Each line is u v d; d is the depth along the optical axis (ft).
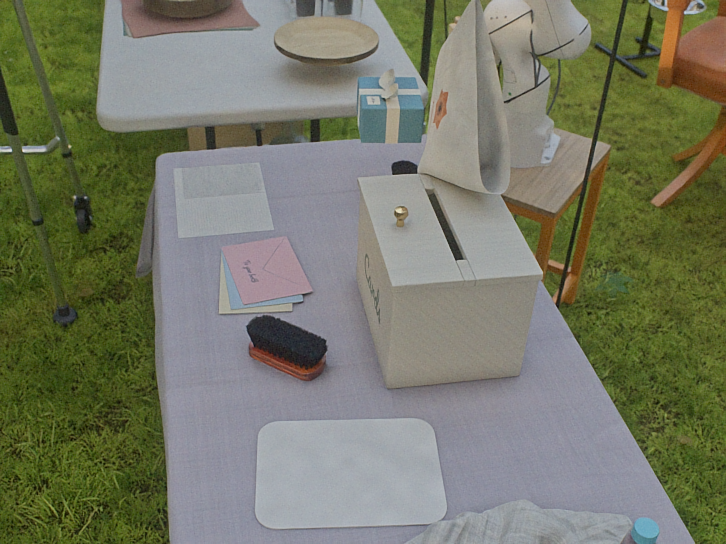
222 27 7.380
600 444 3.808
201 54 6.946
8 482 6.449
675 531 3.450
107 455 6.713
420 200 4.160
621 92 12.193
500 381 4.102
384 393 4.011
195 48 7.036
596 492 3.596
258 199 5.266
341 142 5.866
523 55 6.536
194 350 4.192
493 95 4.044
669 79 9.010
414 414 3.913
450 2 14.840
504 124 4.001
